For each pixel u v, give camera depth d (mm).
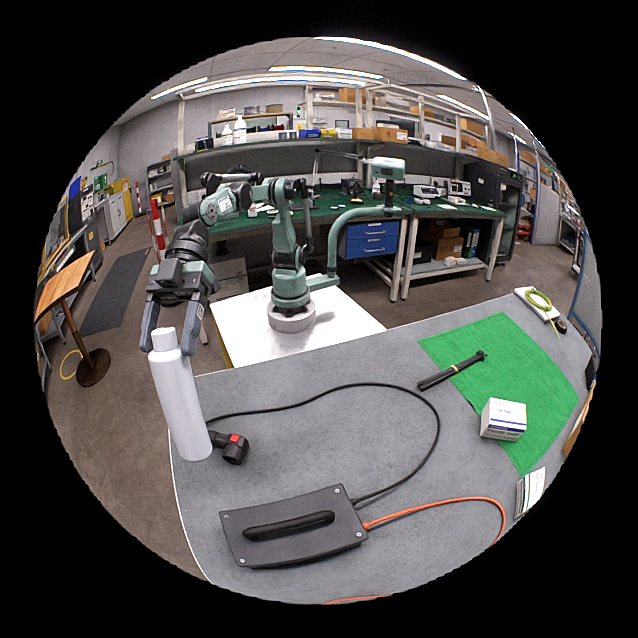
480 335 685
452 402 522
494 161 2087
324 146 2017
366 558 286
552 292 2455
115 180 4302
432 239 2446
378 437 472
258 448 456
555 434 391
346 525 276
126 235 4201
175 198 1850
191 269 298
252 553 237
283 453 450
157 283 283
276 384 576
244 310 920
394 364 617
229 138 1572
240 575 246
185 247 301
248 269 2378
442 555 260
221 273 1897
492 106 3284
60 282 1144
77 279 1123
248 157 1880
